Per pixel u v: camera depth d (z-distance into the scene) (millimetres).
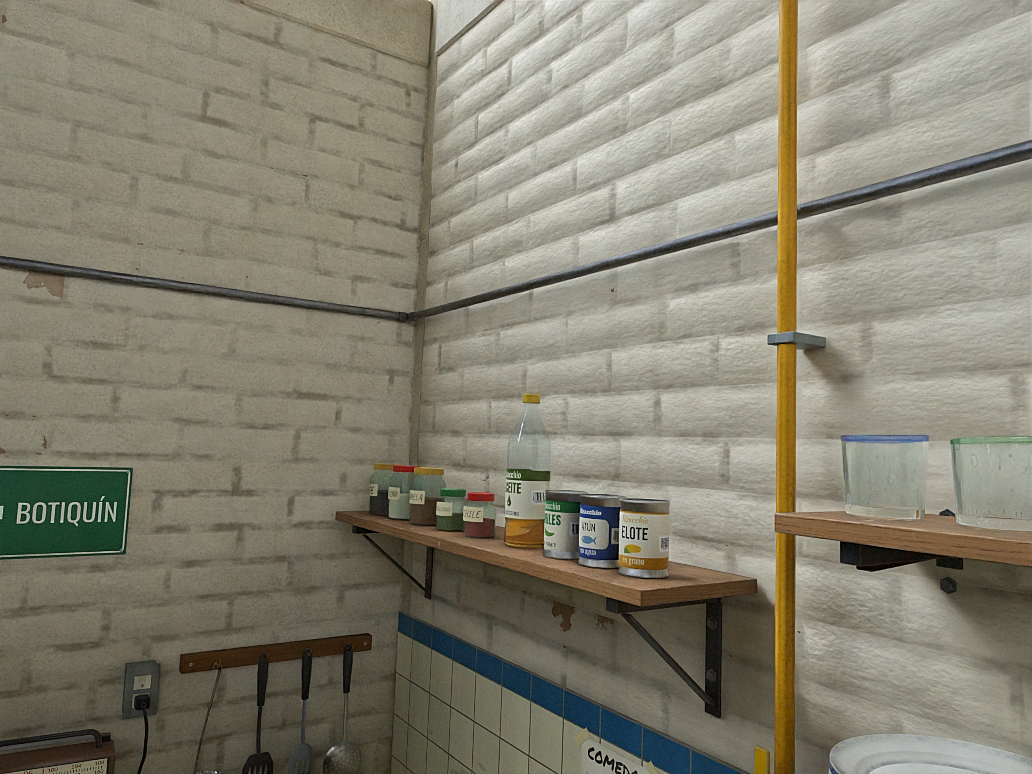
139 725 1742
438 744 1855
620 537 1120
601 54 1559
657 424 1346
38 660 1640
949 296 939
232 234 1919
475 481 1833
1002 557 652
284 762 1924
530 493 1360
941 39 974
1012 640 847
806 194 1125
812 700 1045
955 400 919
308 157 2041
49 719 1645
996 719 854
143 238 1805
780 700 1002
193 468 1838
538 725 1530
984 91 926
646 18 1451
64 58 1734
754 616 1136
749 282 1199
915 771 822
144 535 1772
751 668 1137
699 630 1221
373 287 2127
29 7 1698
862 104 1056
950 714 895
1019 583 848
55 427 1683
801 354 1105
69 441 1694
